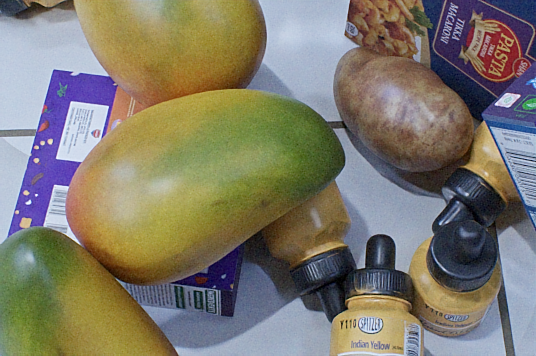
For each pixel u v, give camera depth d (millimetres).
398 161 703
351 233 716
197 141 609
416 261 667
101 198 605
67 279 570
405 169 707
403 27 737
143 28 652
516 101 633
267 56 778
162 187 598
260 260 707
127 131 625
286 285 700
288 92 764
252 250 710
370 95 705
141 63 659
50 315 565
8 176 733
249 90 642
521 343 684
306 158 619
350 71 724
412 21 727
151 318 621
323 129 632
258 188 609
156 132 616
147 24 651
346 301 657
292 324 688
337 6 798
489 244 644
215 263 666
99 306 578
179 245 599
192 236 601
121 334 581
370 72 714
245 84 675
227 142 609
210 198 600
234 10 653
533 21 659
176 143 609
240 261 685
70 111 713
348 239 715
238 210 608
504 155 650
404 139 692
